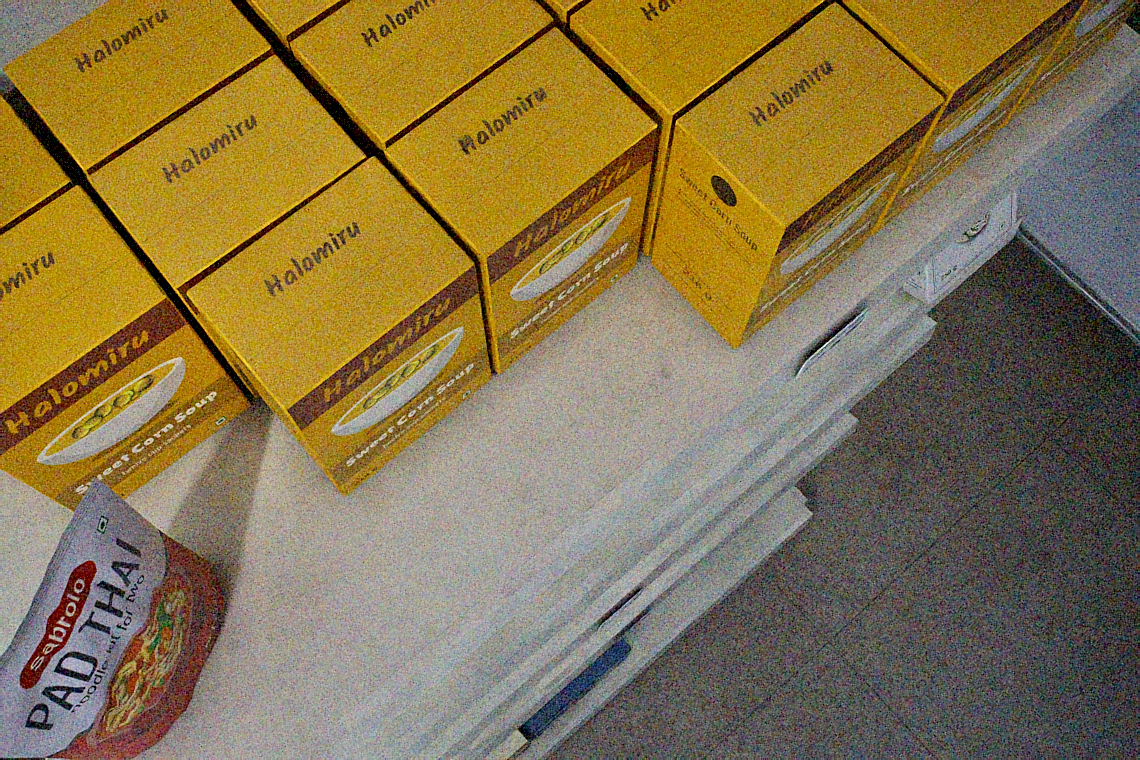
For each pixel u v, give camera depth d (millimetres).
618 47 611
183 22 617
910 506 2155
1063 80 802
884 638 2071
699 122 595
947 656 2061
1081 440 2200
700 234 660
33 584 681
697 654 2062
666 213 680
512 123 595
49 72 606
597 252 679
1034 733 2015
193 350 619
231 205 579
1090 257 2077
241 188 582
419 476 704
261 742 650
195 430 692
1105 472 2178
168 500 698
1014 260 2331
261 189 582
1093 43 776
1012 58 636
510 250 584
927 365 2253
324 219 576
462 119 596
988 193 771
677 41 613
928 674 2050
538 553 687
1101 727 2018
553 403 720
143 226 575
